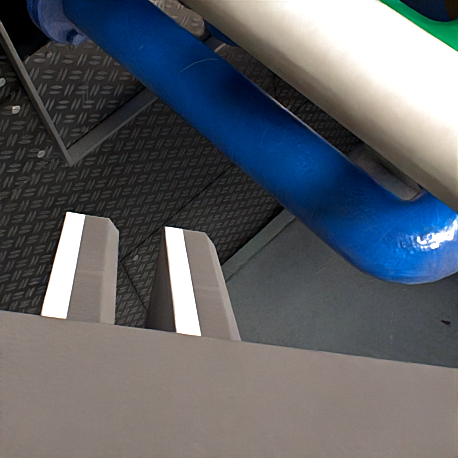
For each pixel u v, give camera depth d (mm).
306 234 2219
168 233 136
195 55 892
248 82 876
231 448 63
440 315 2057
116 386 68
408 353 2014
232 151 850
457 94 203
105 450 60
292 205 812
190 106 877
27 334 72
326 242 802
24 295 1633
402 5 568
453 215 756
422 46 212
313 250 2191
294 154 810
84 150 1449
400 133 209
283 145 817
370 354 2023
